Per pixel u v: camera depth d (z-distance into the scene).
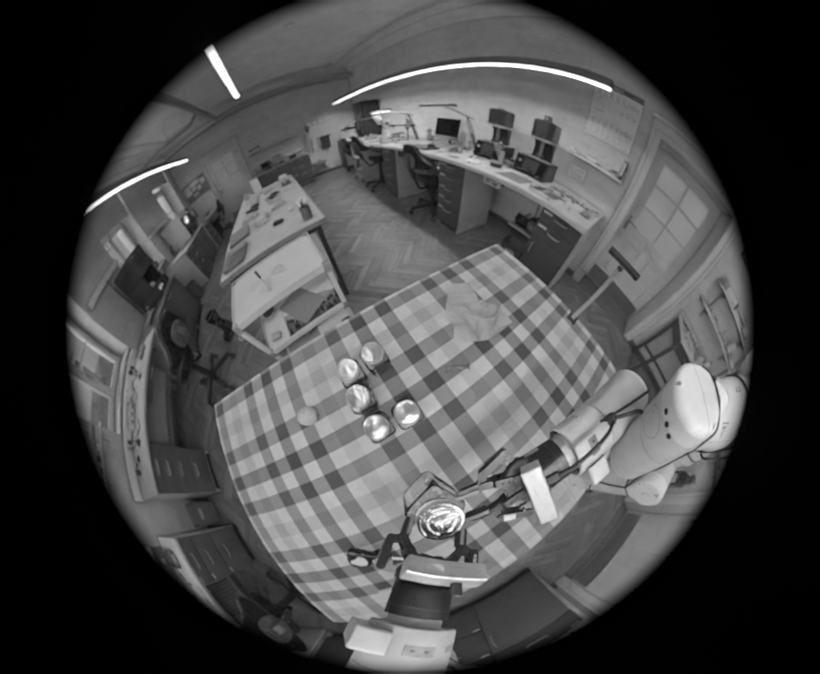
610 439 0.148
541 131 0.879
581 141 0.790
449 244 2.149
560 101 0.594
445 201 1.992
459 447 0.565
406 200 2.787
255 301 0.748
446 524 0.185
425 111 1.927
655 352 1.028
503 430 0.580
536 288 0.882
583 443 0.164
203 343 1.626
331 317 1.385
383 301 0.865
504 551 0.330
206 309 1.918
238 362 1.500
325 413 0.634
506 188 1.892
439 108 1.724
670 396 0.065
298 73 1.248
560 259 1.219
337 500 0.473
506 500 0.187
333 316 1.388
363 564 0.301
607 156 0.670
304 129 2.870
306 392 0.672
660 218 0.594
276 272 0.833
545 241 1.258
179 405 1.184
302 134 2.963
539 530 0.350
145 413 0.420
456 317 0.809
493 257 0.994
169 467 0.418
